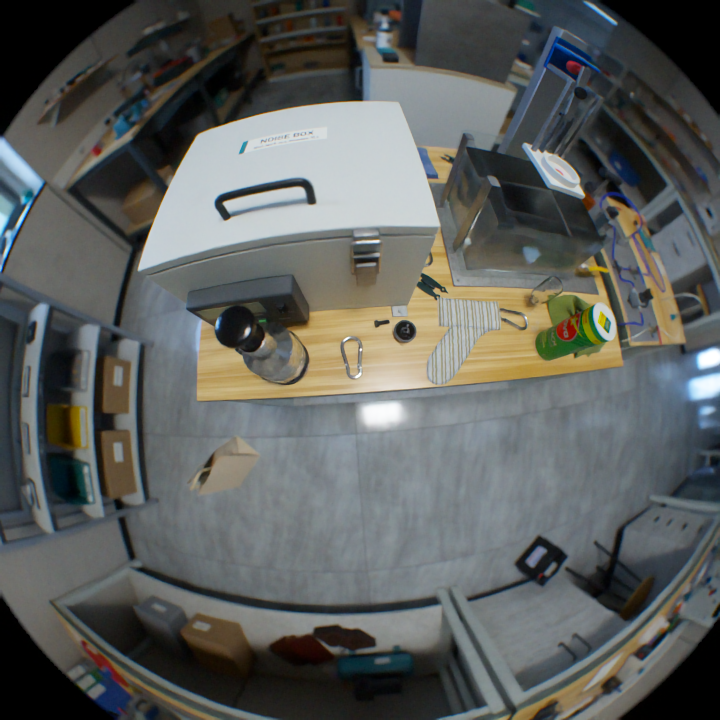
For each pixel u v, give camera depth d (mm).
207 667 575
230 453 1040
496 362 470
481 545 1101
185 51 580
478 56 449
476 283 492
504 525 1120
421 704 544
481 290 496
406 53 591
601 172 304
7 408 341
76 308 871
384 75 600
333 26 1208
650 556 661
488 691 313
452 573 1072
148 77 449
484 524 1123
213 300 327
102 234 984
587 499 1131
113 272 1169
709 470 831
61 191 499
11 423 338
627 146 1193
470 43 392
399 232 267
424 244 291
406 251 305
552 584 865
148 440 1162
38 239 456
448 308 485
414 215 257
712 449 1128
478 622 717
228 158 279
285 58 1654
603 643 292
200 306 327
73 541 553
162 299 1313
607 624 380
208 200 262
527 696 221
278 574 1059
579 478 1157
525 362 472
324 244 279
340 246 287
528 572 930
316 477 1162
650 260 530
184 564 1032
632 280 497
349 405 1224
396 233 268
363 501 1146
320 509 1134
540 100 230
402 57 579
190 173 276
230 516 1111
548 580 857
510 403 1234
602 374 1270
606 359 477
